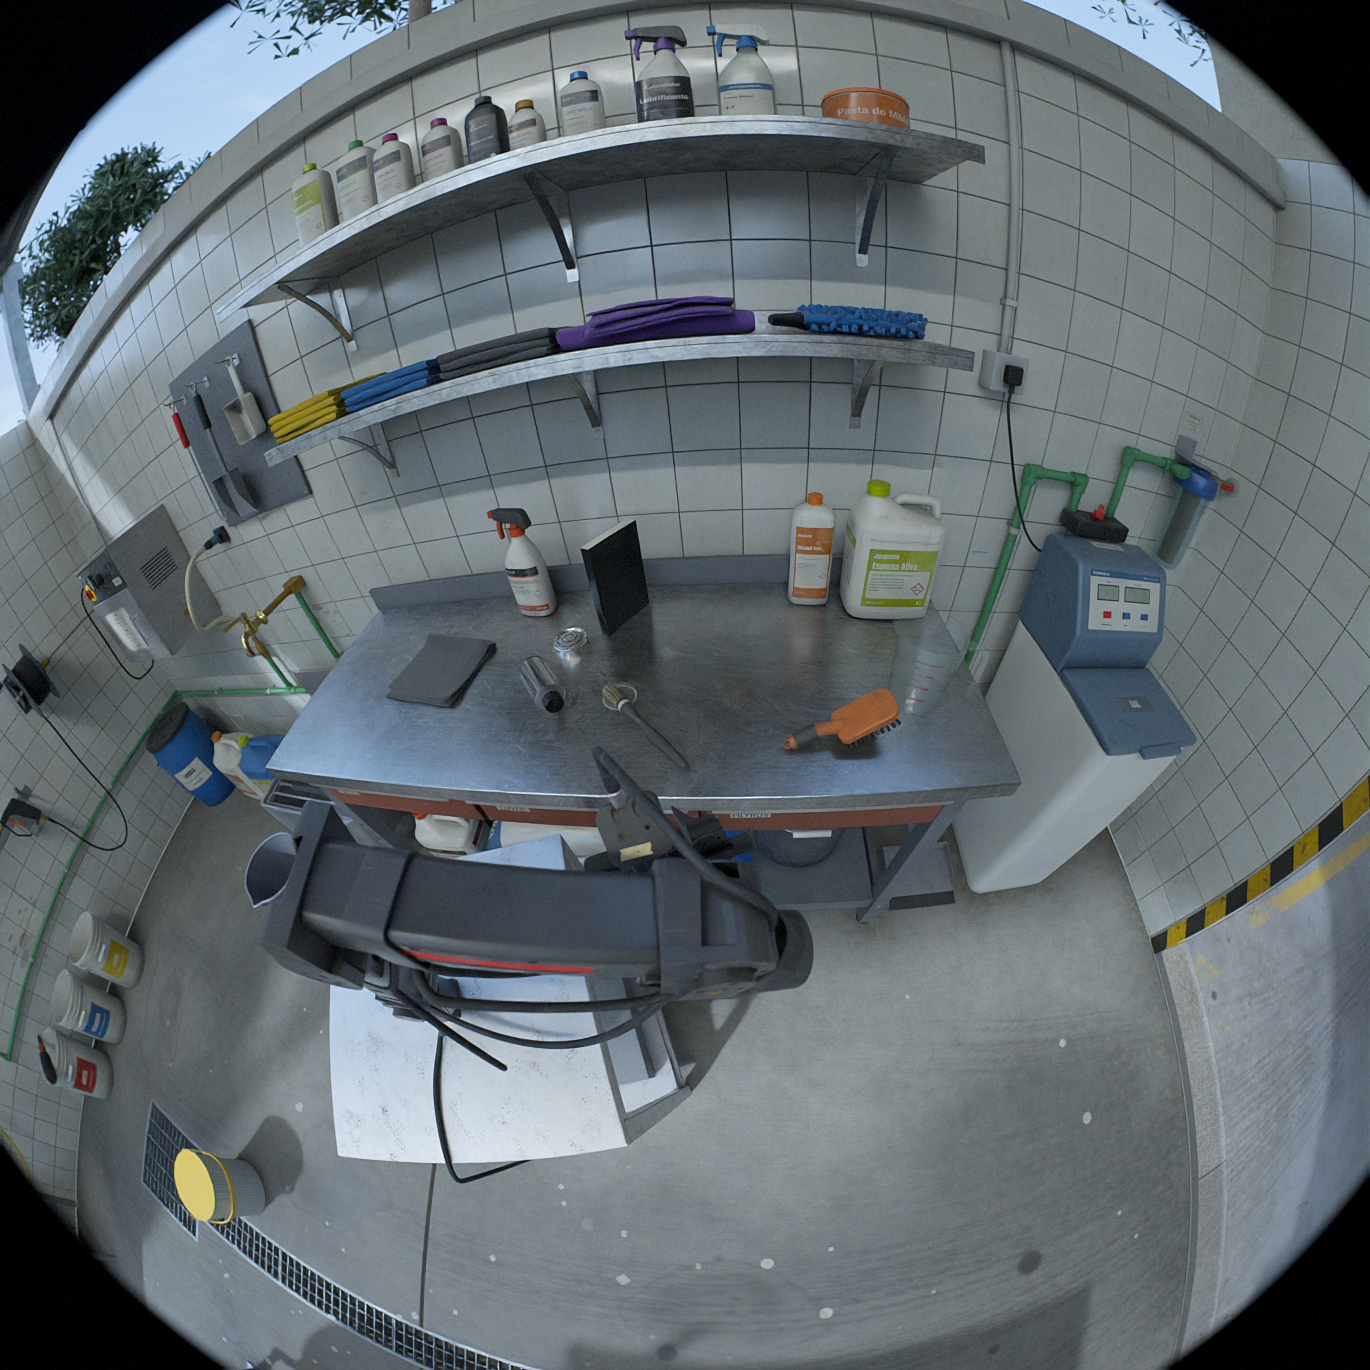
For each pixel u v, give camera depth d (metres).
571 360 0.583
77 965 0.594
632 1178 0.788
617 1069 0.853
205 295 0.485
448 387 0.600
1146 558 0.805
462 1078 0.393
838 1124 0.865
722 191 0.537
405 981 0.306
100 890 0.961
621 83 0.359
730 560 1.028
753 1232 0.655
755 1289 0.516
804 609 0.980
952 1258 0.482
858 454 0.911
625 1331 0.408
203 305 0.503
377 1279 0.390
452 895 0.196
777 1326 0.411
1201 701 0.932
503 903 0.202
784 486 0.982
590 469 0.970
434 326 0.709
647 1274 0.563
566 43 0.271
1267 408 0.480
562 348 0.585
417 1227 0.582
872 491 0.785
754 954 0.211
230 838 1.562
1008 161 0.382
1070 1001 0.963
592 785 0.694
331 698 0.895
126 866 1.175
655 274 0.665
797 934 0.285
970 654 1.239
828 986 1.165
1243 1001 0.680
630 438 0.917
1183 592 0.987
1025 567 1.061
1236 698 0.784
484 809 0.832
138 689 1.402
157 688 1.537
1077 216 0.420
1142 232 0.378
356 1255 0.436
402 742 0.782
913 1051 0.982
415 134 0.375
